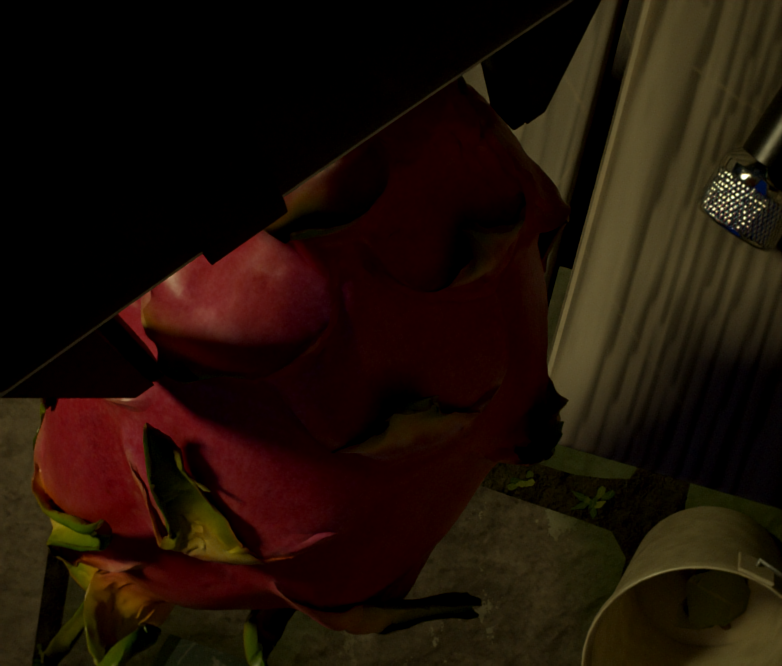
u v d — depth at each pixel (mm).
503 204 178
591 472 1215
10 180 83
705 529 1133
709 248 293
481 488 1243
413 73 94
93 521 211
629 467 1206
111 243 89
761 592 1198
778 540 1191
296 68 88
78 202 86
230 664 1332
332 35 87
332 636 1314
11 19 81
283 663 1335
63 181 85
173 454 185
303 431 183
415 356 180
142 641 228
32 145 83
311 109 91
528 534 1243
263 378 174
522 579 1256
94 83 77
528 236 187
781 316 293
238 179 90
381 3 88
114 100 79
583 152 298
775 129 269
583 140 295
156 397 186
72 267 89
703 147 288
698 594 1173
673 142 289
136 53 77
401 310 177
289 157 93
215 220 91
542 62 170
